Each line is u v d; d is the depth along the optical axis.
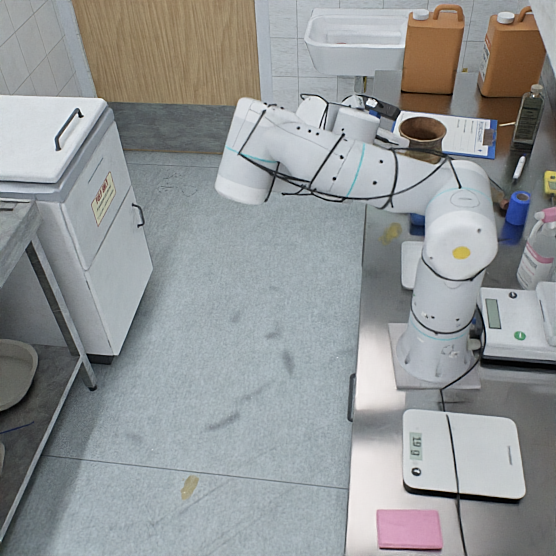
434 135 1.843
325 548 1.986
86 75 3.335
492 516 1.124
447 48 2.075
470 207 1.060
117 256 2.378
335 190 1.131
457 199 1.079
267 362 2.521
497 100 2.148
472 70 3.023
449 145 1.959
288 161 1.124
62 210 1.949
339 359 2.516
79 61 3.283
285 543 2.003
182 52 3.181
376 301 1.508
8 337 2.471
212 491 2.139
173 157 3.600
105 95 3.422
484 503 1.141
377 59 2.654
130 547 2.016
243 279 2.865
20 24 2.777
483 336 1.360
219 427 2.317
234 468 2.197
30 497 2.153
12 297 2.288
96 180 2.145
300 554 1.976
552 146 1.938
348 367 2.486
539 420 1.258
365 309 1.491
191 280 2.876
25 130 2.059
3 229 1.768
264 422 2.324
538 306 1.386
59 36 3.128
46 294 2.067
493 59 2.069
